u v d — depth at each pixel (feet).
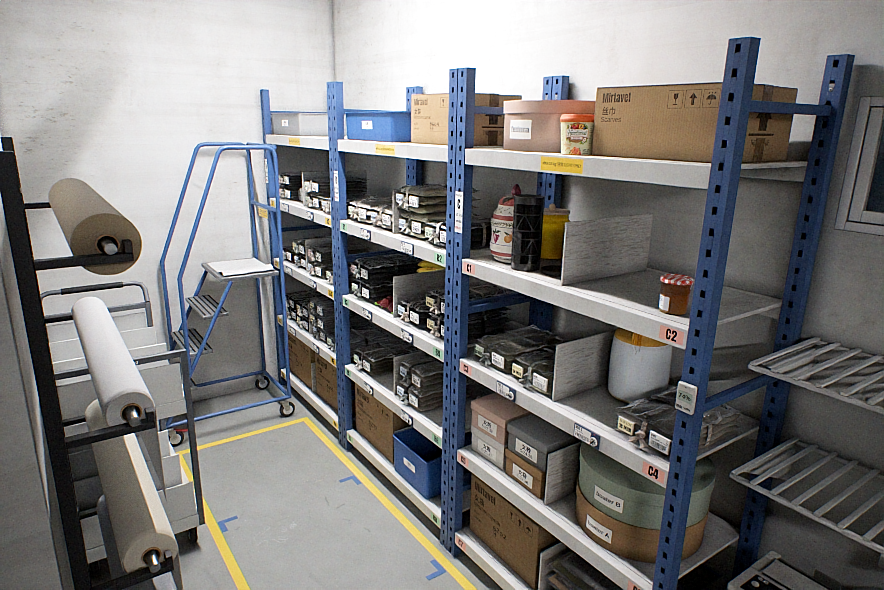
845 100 5.118
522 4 8.176
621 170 5.175
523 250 6.630
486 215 9.480
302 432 11.855
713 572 6.699
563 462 6.866
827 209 5.428
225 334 13.106
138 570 4.604
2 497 3.734
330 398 12.029
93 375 4.815
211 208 12.307
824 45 5.258
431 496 9.118
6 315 3.520
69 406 7.149
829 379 4.676
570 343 6.433
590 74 7.400
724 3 5.922
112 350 5.081
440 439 8.342
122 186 11.289
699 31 6.174
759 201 5.921
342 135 9.674
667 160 5.101
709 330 4.735
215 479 10.250
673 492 5.350
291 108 12.757
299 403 13.074
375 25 11.412
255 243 12.777
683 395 4.924
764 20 5.638
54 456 3.998
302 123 11.195
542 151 6.211
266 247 13.169
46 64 10.199
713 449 5.608
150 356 7.540
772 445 5.970
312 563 8.340
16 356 3.597
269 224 12.962
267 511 9.434
